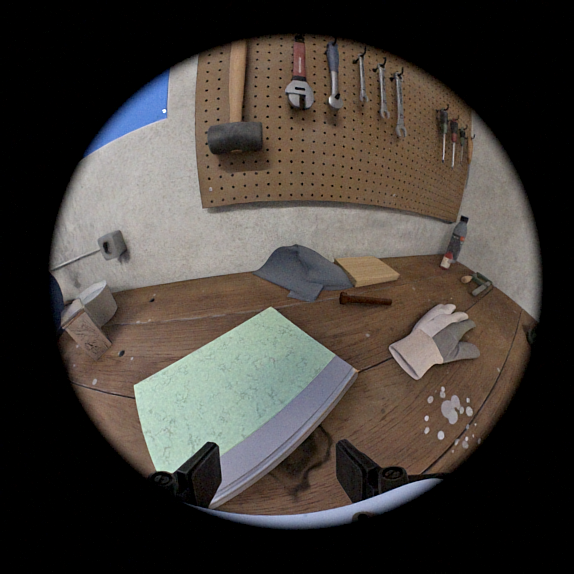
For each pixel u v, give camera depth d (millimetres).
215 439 89
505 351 141
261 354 175
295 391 138
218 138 178
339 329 253
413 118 236
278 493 67
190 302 301
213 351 172
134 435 77
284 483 77
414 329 223
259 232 377
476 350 155
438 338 188
